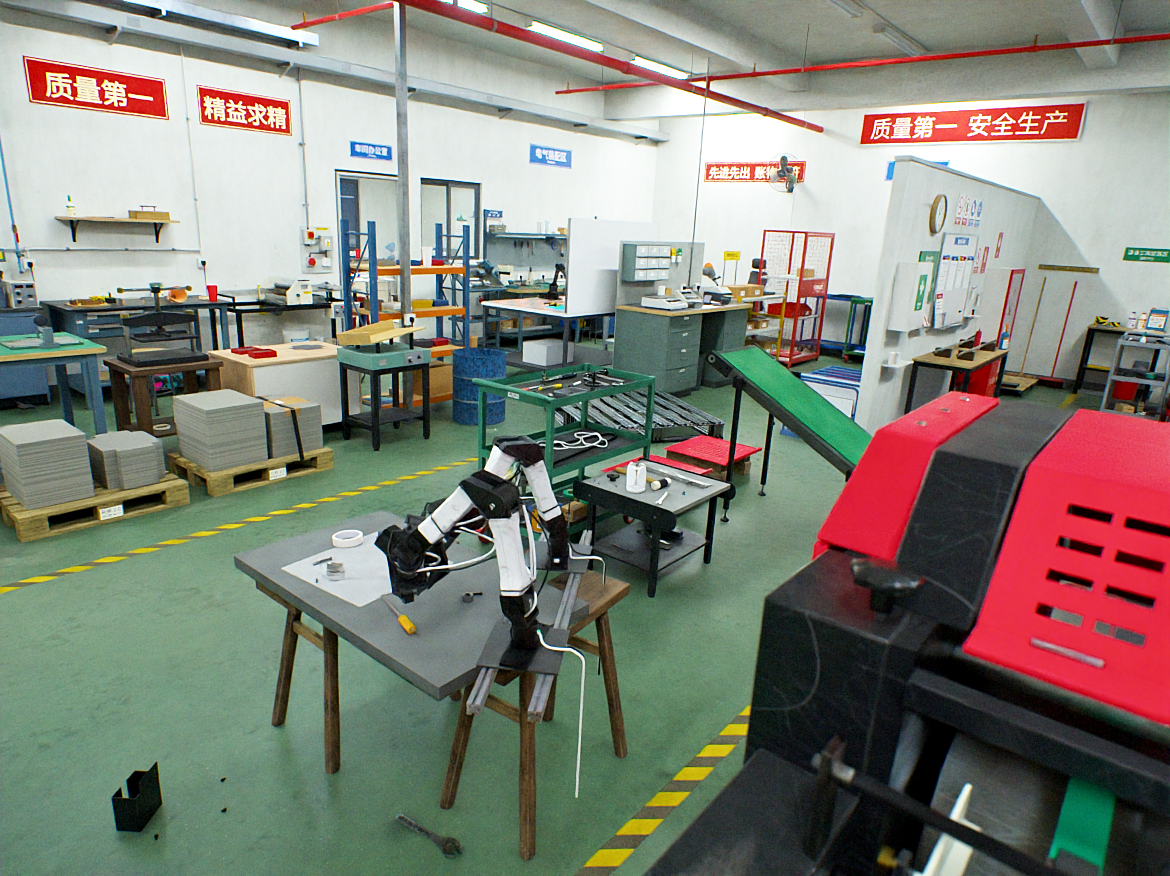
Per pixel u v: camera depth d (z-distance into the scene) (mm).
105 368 6552
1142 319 8462
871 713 772
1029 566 768
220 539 3824
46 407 6058
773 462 5568
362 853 1993
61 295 6296
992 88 7847
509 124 9683
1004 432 966
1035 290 9196
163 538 3803
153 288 4721
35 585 3281
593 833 2097
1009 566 777
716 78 8020
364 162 8201
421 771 2298
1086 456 855
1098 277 8764
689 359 7419
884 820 799
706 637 3133
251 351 5357
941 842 644
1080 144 8633
